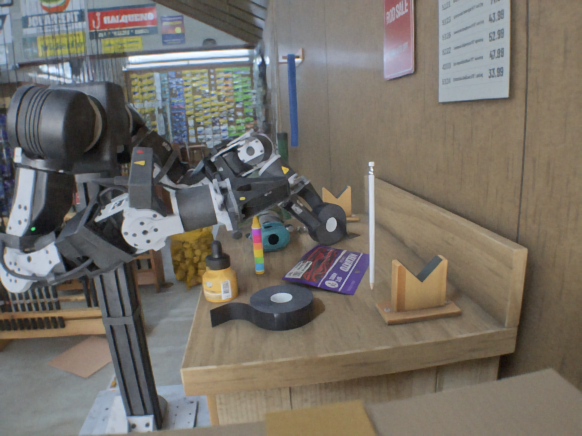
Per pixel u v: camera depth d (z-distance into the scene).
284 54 3.197
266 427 0.177
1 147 4.672
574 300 0.390
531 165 0.448
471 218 0.596
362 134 1.158
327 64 1.561
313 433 0.172
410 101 0.790
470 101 0.569
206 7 5.609
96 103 0.634
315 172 2.089
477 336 0.454
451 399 0.190
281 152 2.980
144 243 0.497
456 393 0.194
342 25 1.270
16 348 2.082
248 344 0.461
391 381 0.477
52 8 6.326
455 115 0.618
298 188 0.832
